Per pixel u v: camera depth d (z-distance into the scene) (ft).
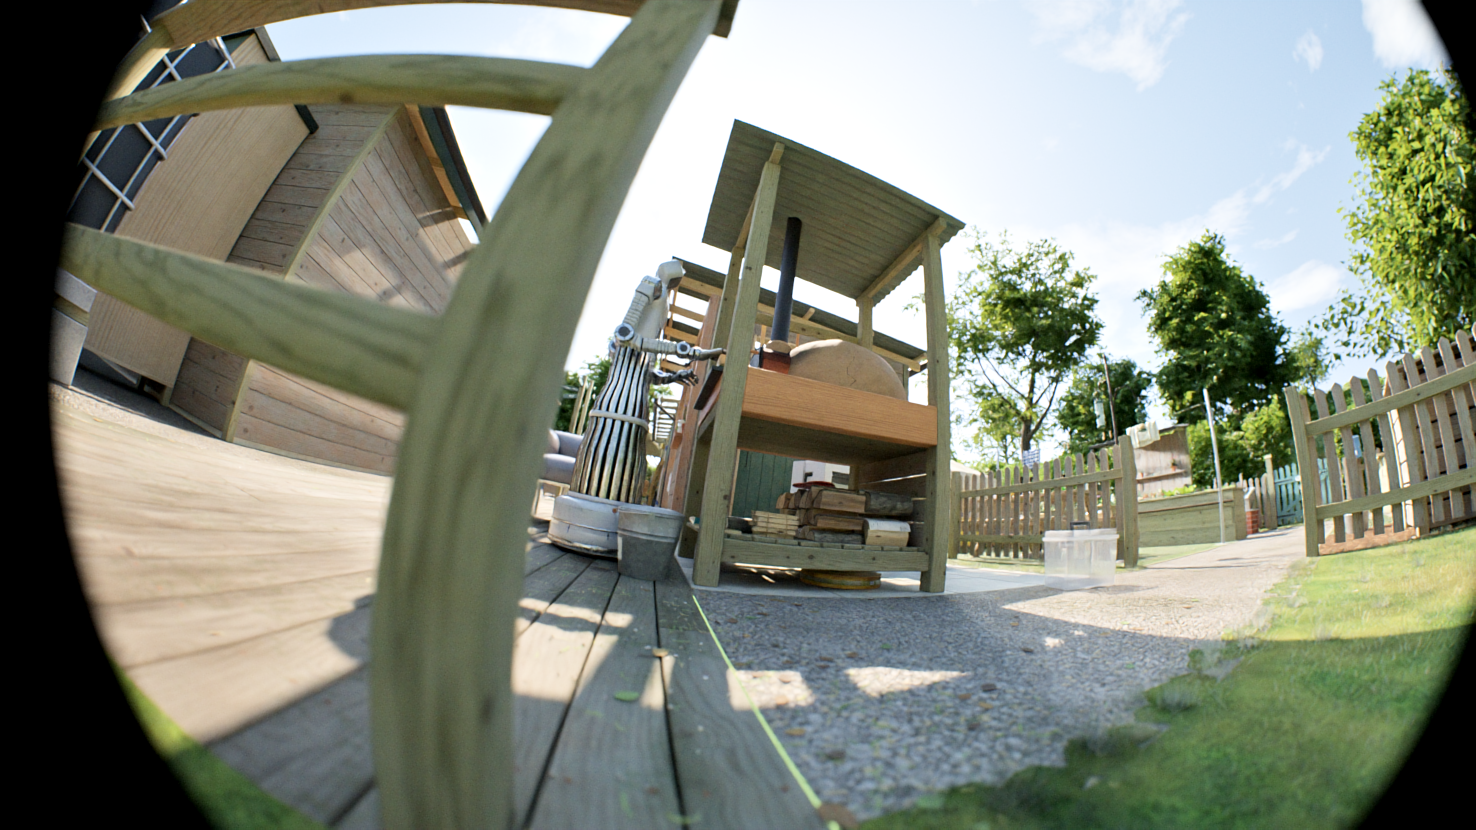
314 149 3.967
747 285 6.018
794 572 7.078
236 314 0.494
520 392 0.675
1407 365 1.981
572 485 5.541
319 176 3.936
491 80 0.939
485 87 0.925
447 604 0.513
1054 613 3.547
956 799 0.812
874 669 2.177
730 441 5.229
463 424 0.620
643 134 1.046
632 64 1.019
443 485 0.576
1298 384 96.459
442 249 7.972
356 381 0.614
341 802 0.271
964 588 5.832
